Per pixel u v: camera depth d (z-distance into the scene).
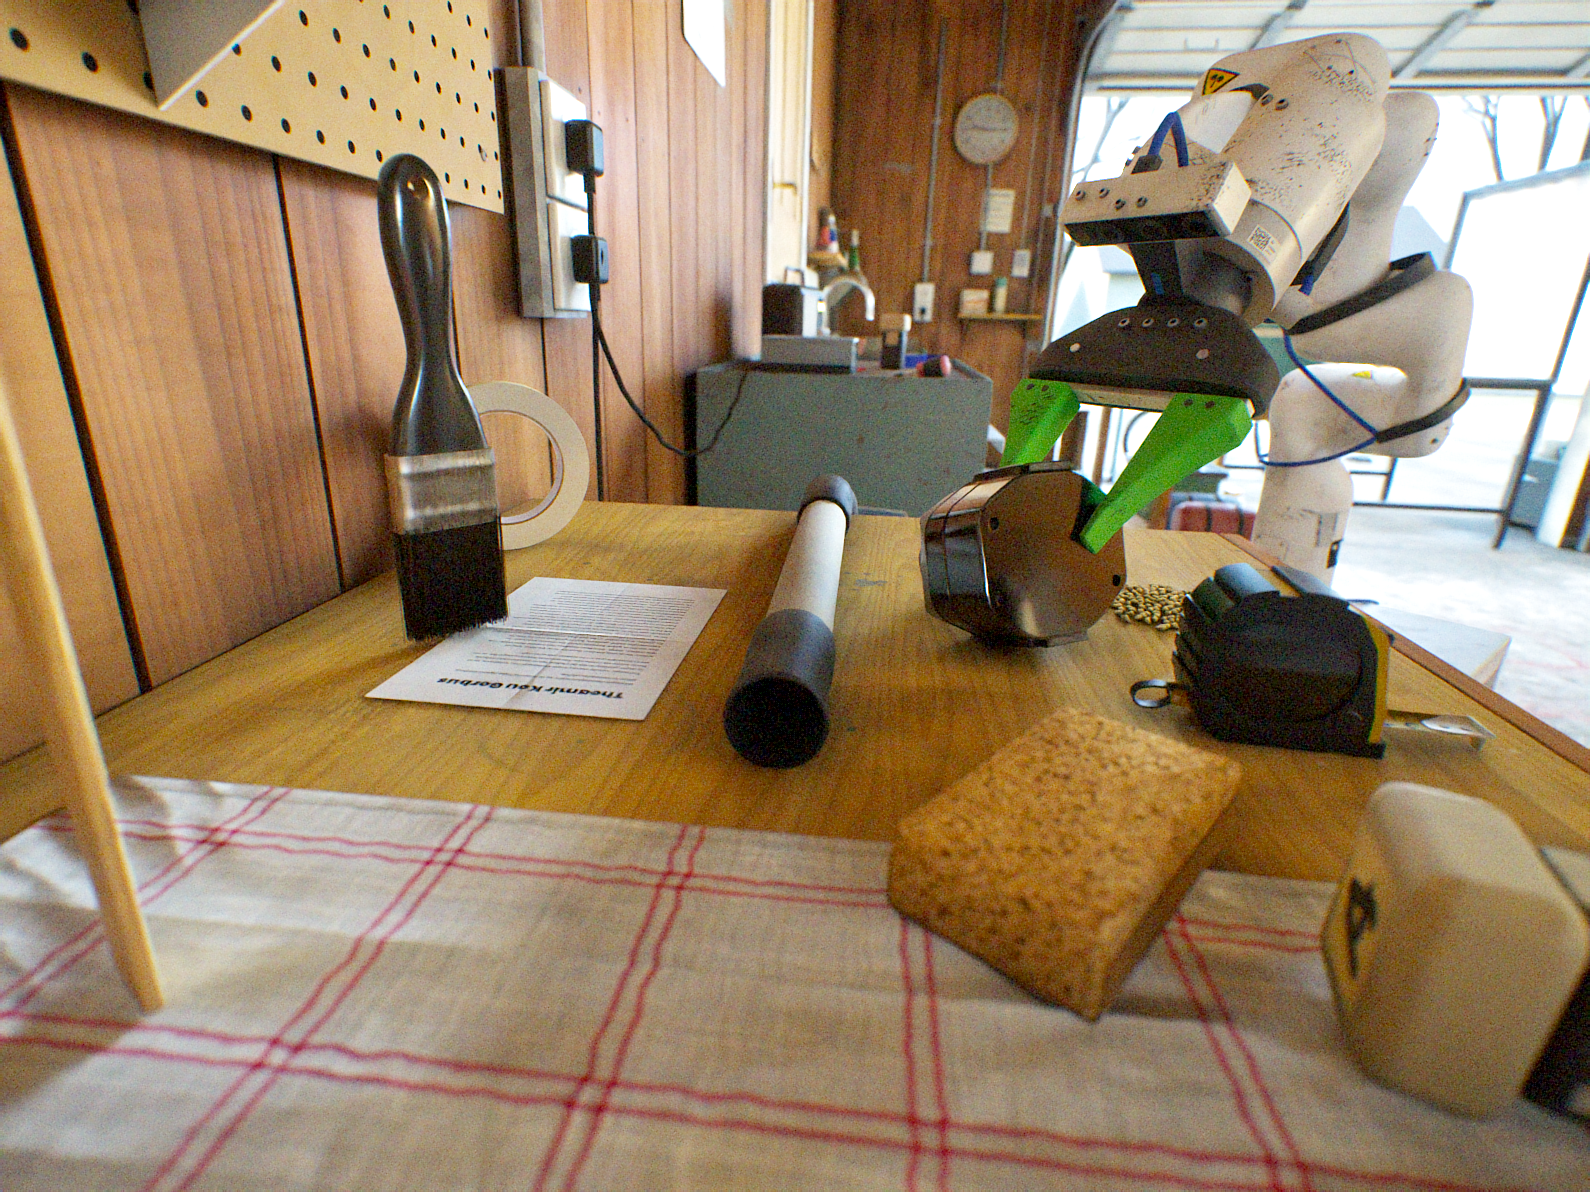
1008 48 3.959
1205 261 0.448
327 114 0.422
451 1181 0.162
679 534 0.646
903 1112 0.179
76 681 0.172
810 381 1.281
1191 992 0.213
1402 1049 0.177
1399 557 4.132
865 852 0.266
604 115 0.893
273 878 0.246
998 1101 0.183
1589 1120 0.172
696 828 0.276
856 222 4.269
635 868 0.256
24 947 0.218
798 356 1.330
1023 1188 0.164
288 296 0.439
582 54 0.820
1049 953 0.203
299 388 0.451
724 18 1.457
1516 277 4.422
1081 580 0.421
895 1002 0.208
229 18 0.313
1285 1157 0.172
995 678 0.401
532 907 0.238
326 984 0.209
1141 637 0.460
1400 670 0.425
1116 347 0.463
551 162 0.673
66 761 0.181
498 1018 0.200
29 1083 0.180
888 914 0.238
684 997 0.208
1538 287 4.240
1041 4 3.890
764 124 1.958
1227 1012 0.207
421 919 0.232
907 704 0.372
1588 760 0.340
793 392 1.289
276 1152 0.167
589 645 0.424
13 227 0.301
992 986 0.213
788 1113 0.178
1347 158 0.449
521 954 0.220
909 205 4.217
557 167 0.679
